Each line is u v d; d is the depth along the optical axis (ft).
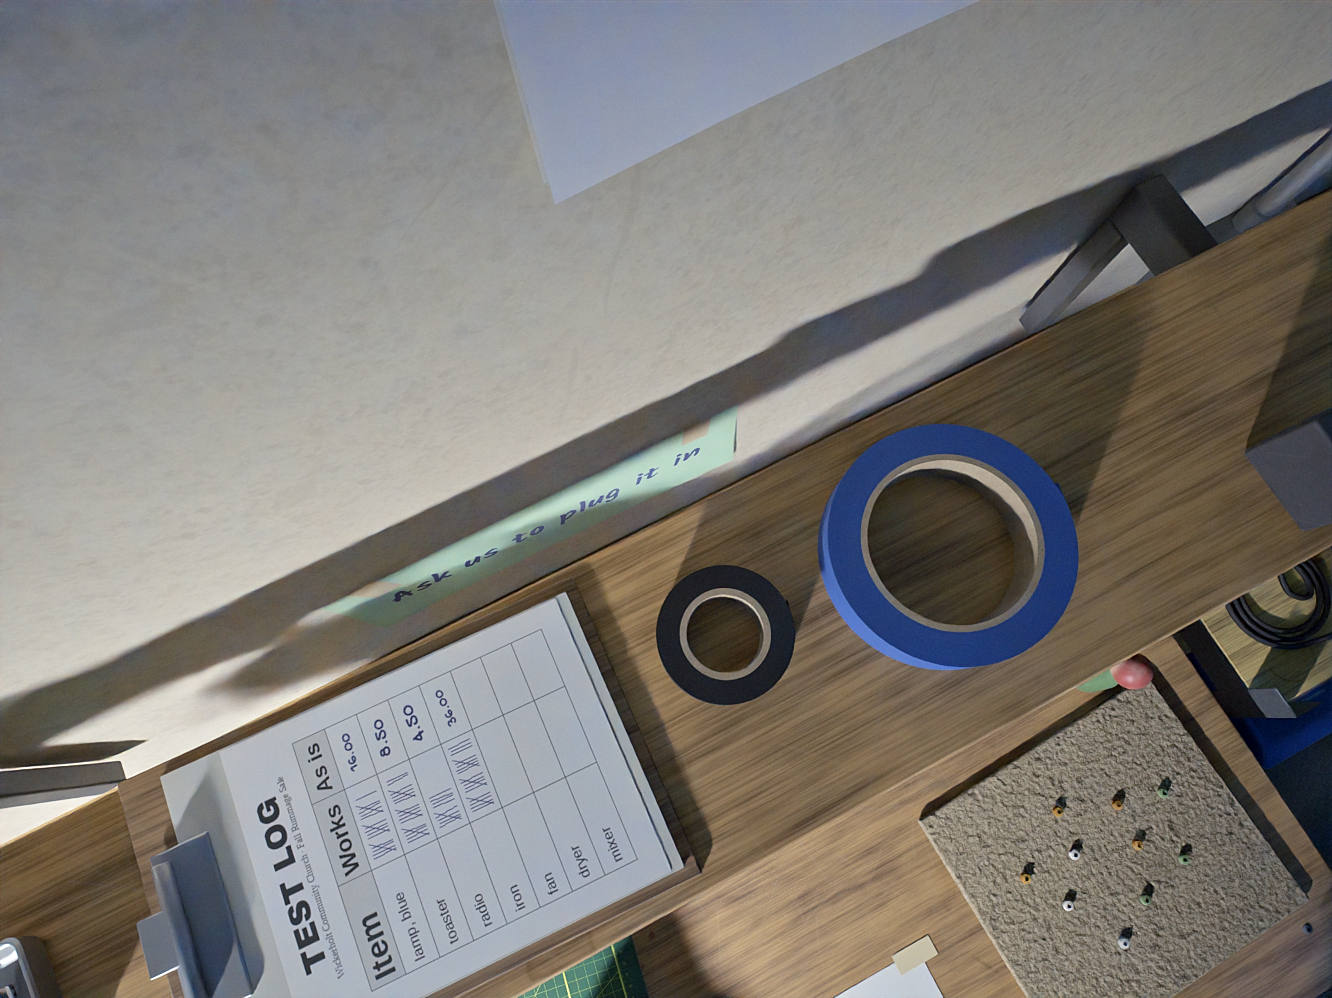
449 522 1.426
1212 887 2.411
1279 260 1.353
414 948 1.080
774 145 0.854
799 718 1.167
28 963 1.053
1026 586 1.141
